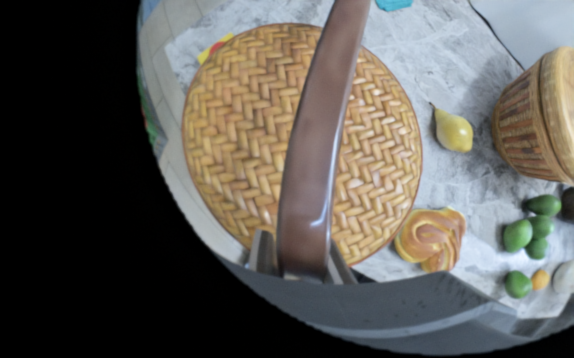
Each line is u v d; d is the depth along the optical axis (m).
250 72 0.146
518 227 0.426
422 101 0.493
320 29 0.209
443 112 0.478
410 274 0.307
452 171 0.463
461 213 0.403
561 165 0.392
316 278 0.053
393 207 0.163
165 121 0.452
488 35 0.749
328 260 0.059
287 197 0.059
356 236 0.134
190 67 0.233
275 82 0.155
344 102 0.089
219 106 0.120
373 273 0.276
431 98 0.511
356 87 0.196
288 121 0.148
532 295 0.408
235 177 0.105
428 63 0.547
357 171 0.161
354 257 0.127
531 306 0.383
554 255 0.527
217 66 0.132
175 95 0.544
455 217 0.375
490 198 0.489
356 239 0.133
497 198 0.501
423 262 0.319
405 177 0.182
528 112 0.454
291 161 0.067
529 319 0.521
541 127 0.408
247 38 0.159
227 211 0.089
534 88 0.451
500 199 0.505
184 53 0.230
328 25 0.102
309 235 0.057
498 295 0.366
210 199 0.084
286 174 0.064
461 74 0.599
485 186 0.496
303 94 0.082
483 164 0.521
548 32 0.686
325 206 0.065
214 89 0.123
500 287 0.381
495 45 0.751
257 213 0.102
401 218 0.166
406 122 0.211
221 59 0.136
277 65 0.163
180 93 0.568
